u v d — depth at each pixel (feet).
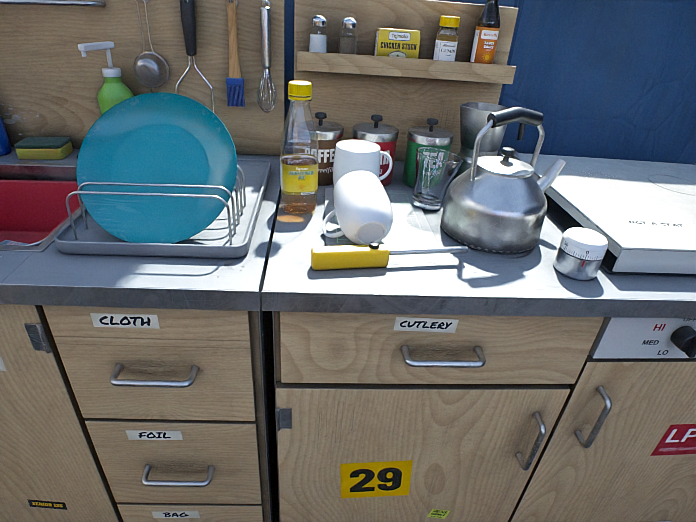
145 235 2.059
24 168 2.945
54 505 2.682
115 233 2.038
